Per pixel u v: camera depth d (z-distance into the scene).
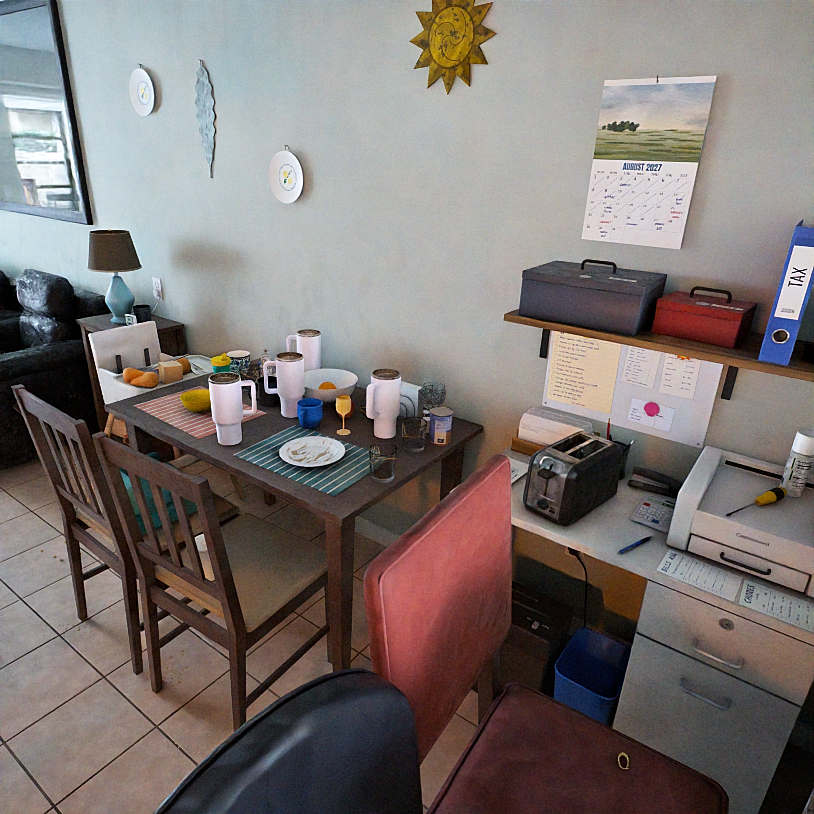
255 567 1.813
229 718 1.847
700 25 1.447
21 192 3.765
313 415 2.046
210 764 0.501
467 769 0.933
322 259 2.416
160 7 2.543
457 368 2.178
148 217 3.048
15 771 1.667
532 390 2.020
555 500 1.548
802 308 1.262
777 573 1.361
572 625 2.197
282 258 2.553
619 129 1.611
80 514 2.060
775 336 1.364
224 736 1.789
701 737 1.467
